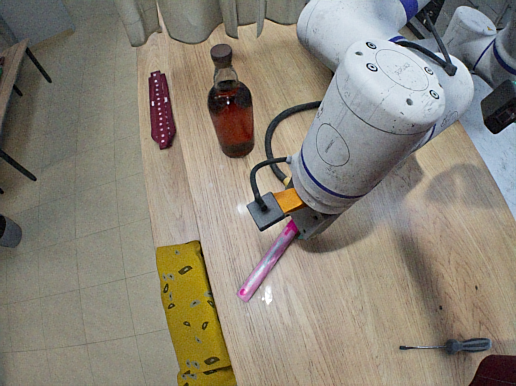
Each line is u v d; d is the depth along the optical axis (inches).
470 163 23.84
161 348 49.82
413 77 8.43
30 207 63.22
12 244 56.86
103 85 79.71
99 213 62.03
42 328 50.61
